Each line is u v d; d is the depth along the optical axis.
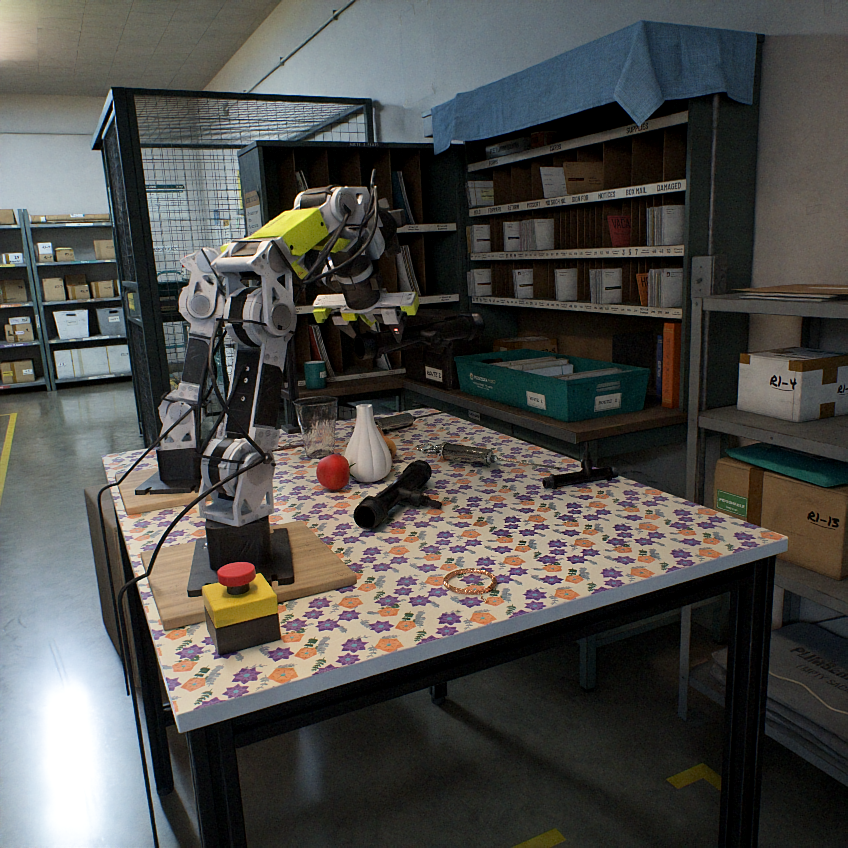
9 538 3.653
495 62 3.127
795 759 1.853
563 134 2.695
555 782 1.814
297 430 1.790
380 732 2.036
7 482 4.624
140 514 1.265
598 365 2.341
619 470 2.787
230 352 6.317
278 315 0.961
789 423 1.699
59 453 5.286
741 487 1.817
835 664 1.871
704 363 2.064
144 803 1.812
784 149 1.995
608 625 0.933
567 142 2.410
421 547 1.065
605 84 1.949
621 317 2.626
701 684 1.948
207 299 1.306
